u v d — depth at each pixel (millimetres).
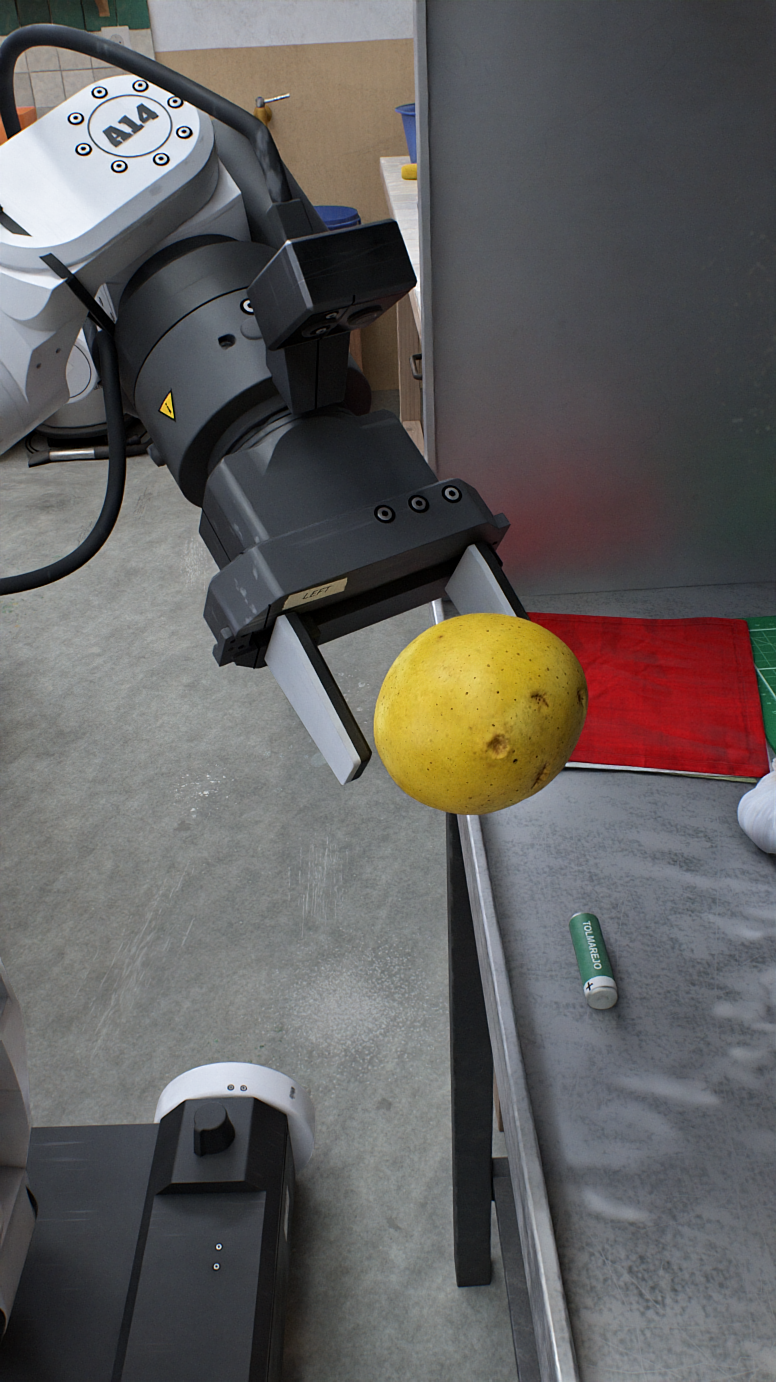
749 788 636
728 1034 492
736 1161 440
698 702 705
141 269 445
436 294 717
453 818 912
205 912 1843
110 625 2681
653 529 815
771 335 741
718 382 755
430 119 662
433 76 649
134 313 431
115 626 2676
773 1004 505
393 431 435
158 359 425
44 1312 1128
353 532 405
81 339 821
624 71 652
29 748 2262
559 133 669
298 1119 1331
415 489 424
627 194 689
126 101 437
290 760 2189
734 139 675
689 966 526
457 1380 1216
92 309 428
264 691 2404
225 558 425
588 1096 469
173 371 421
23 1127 1015
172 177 426
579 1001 512
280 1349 1160
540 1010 508
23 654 2582
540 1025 501
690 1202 427
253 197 477
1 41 3432
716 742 668
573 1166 442
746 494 803
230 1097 1307
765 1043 487
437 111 660
